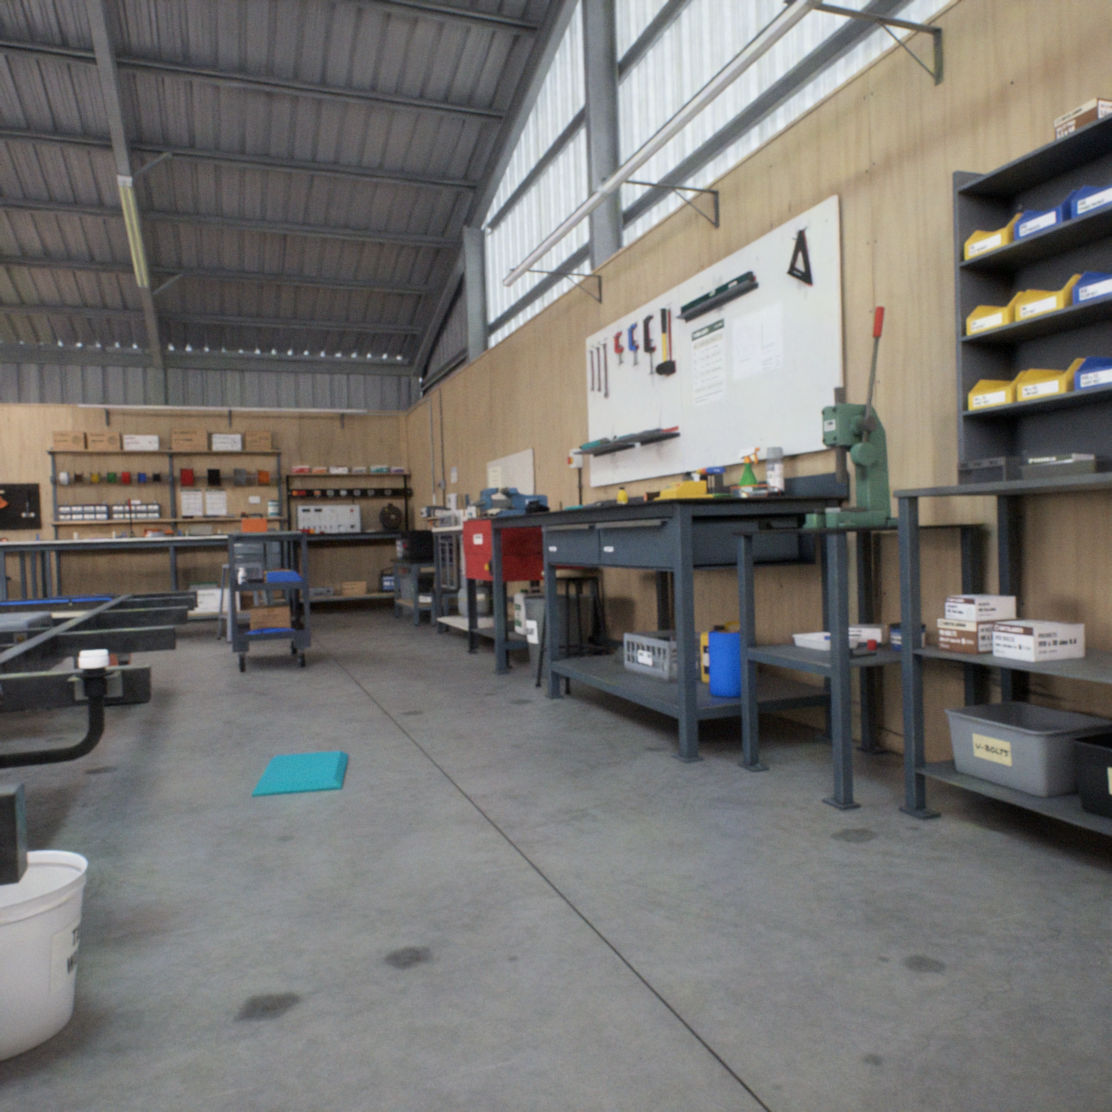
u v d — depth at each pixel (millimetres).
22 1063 1407
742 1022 1453
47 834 2541
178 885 2123
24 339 9766
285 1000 1571
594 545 3797
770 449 3563
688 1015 1479
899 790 2689
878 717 3196
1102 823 1971
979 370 2546
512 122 7284
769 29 2729
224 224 8170
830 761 3045
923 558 2959
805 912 1859
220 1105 1284
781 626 3735
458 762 3198
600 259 5463
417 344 10825
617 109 5410
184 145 7197
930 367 2897
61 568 9757
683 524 3082
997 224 2564
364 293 9701
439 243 8876
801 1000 1514
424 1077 1333
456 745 3462
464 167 7878
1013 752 2224
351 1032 1462
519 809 2623
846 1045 1380
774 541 3295
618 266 5104
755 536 3266
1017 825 2348
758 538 3270
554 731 3651
